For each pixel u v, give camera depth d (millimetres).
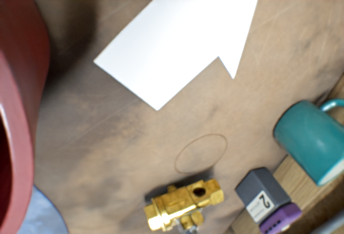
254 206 327
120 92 152
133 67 142
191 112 196
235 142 264
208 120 213
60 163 172
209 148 248
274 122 273
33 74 66
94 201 229
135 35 128
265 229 303
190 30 140
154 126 189
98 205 237
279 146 334
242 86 200
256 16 153
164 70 154
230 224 557
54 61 118
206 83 180
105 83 143
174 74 159
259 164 347
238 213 509
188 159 246
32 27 78
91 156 182
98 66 132
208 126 220
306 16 173
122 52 132
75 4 103
